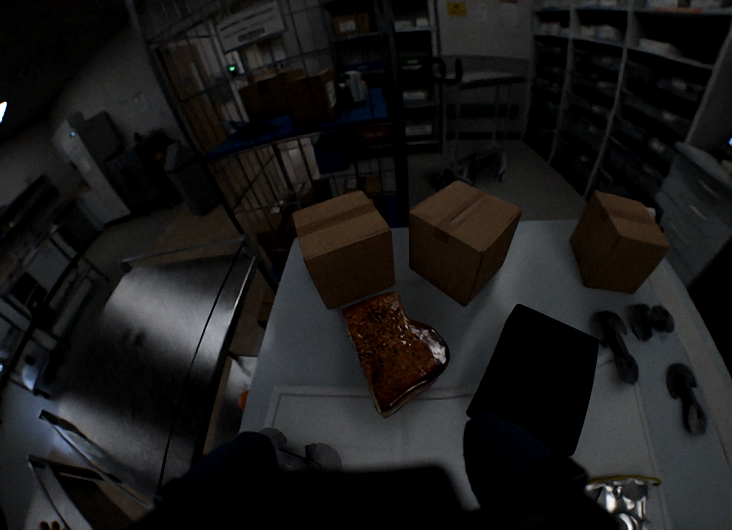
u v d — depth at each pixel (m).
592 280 0.251
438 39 1.547
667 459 0.083
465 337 0.269
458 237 0.239
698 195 0.434
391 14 0.443
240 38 0.498
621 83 0.783
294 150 3.282
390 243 0.280
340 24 1.585
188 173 2.161
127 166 2.378
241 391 0.856
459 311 0.294
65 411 0.257
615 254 0.208
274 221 1.195
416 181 2.096
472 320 0.281
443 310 0.300
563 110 1.539
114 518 0.185
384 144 2.422
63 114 2.117
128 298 0.447
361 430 0.223
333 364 0.280
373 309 0.262
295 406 0.251
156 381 0.295
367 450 0.208
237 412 0.798
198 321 0.363
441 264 0.284
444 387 0.236
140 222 2.993
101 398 0.279
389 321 0.252
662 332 0.176
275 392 0.266
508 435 0.060
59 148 2.308
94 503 0.187
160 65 2.039
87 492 0.202
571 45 1.079
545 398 0.169
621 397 0.159
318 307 0.341
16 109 1.116
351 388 0.256
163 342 0.345
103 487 0.693
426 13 1.593
